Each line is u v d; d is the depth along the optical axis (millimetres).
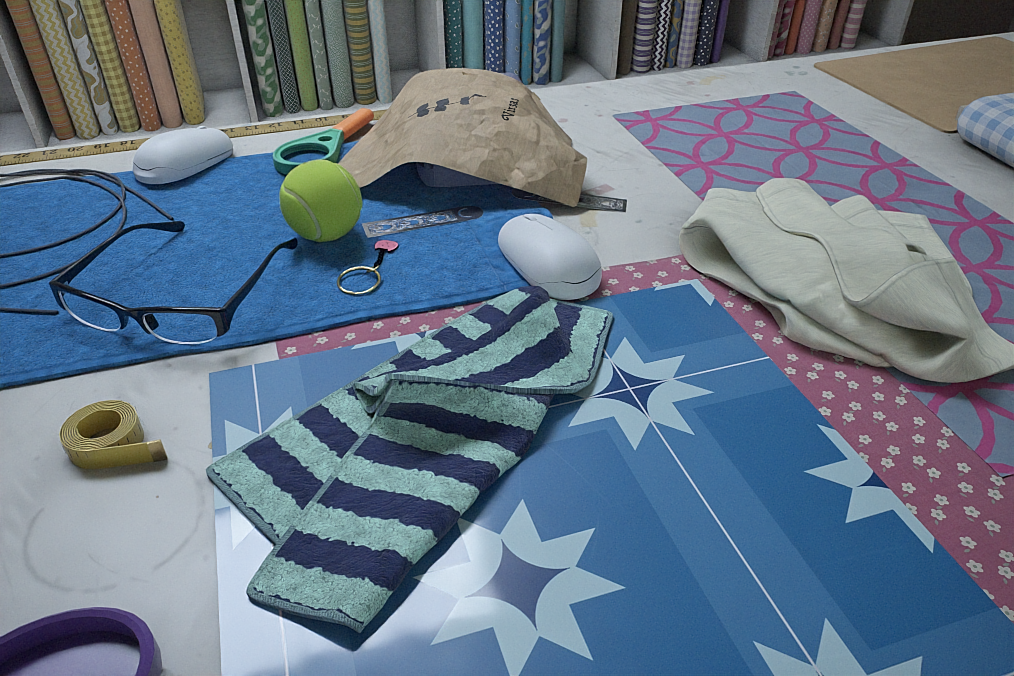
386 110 897
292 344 563
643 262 649
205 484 461
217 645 381
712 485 460
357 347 559
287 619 391
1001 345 545
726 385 529
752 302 605
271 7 2046
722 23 2486
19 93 1945
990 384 530
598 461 474
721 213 616
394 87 2386
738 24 2643
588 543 427
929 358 524
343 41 2152
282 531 428
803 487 459
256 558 419
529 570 414
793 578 410
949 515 444
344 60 2180
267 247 659
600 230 691
